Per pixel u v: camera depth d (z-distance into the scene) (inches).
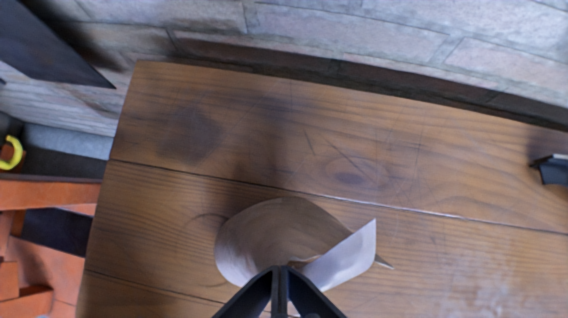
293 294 5.38
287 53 16.72
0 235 39.00
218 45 17.02
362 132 13.64
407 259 12.56
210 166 13.45
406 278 12.41
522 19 10.56
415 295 12.27
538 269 12.31
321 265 6.20
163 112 13.97
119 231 12.95
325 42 15.07
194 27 15.70
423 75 16.25
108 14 15.24
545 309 11.94
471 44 12.87
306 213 9.70
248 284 4.85
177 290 12.45
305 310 5.15
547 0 9.39
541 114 17.22
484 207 12.91
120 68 22.10
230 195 13.19
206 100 14.04
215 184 13.29
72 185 21.43
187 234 12.90
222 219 13.00
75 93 29.41
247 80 14.20
